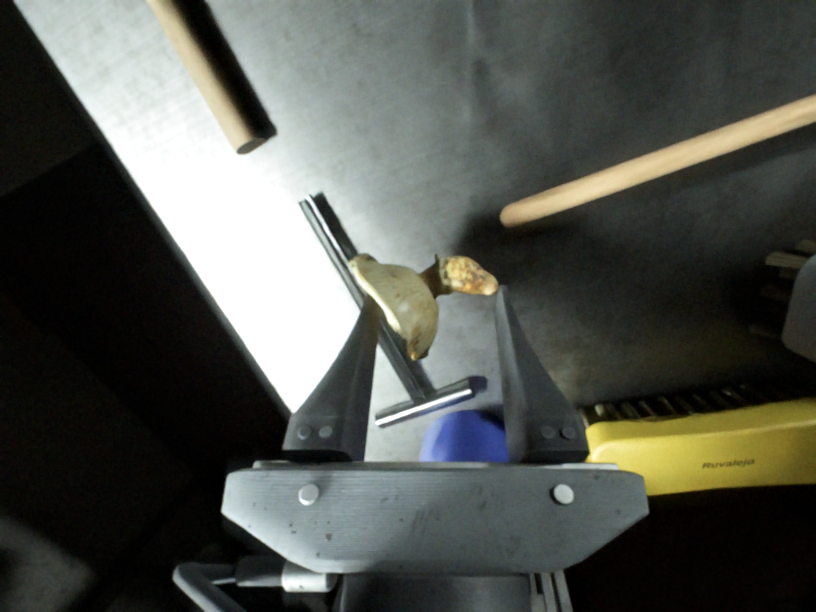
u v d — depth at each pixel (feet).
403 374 0.851
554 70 0.519
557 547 0.275
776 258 0.617
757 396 0.755
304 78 0.549
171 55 0.547
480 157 0.589
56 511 3.620
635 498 0.301
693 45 0.491
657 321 0.729
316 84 0.552
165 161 0.634
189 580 0.296
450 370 0.845
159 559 4.486
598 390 0.841
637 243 0.645
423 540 0.276
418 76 0.536
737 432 0.673
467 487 0.299
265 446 5.166
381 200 0.641
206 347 4.212
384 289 0.430
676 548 5.754
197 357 4.312
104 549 3.948
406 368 0.845
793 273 0.617
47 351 3.817
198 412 4.872
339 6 0.499
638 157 0.571
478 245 0.672
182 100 0.579
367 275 0.439
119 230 3.472
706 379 0.798
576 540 0.279
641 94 0.526
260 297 0.776
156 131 0.608
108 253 3.623
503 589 0.249
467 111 0.555
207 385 4.566
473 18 0.494
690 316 0.716
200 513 5.161
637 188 0.596
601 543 0.284
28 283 3.774
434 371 0.850
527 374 0.381
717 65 0.501
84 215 2.778
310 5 0.501
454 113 0.558
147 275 3.729
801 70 0.496
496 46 0.509
